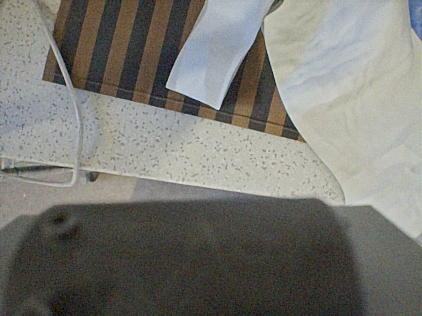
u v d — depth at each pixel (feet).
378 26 0.623
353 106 0.778
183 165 0.809
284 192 0.805
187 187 3.314
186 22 0.787
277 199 0.206
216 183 0.808
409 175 0.768
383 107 0.784
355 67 0.677
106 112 0.809
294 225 0.175
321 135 0.782
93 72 0.796
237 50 0.720
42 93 0.811
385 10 0.601
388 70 0.706
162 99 0.794
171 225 0.177
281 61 0.771
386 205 0.789
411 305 0.175
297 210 0.187
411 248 0.235
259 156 0.804
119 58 0.793
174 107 0.794
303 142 0.797
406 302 0.178
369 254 0.230
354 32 0.669
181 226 0.176
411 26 0.731
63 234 0.165
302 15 0.744
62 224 0.166
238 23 0.726
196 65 0.749
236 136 0.804
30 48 0.809
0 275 0.213
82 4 0.791
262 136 0.803
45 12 0.805
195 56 0.750
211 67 0.735
